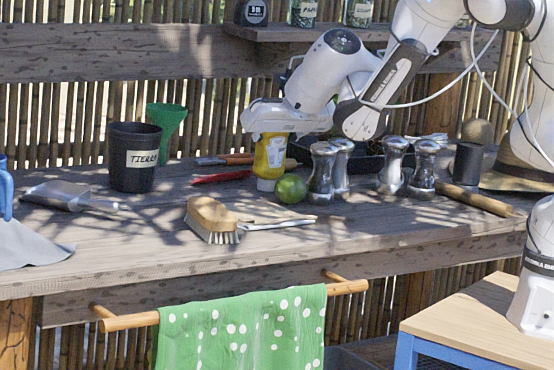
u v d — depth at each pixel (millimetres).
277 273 2320
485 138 3234
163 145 2723
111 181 2510
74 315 2078
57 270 2020
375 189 2723
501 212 2615
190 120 2985
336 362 2992
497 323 2319
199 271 2161
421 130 3458
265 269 2300
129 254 2136
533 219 2293
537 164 2289
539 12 2112
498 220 2596
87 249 2138
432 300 3679
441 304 2388
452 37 3039
